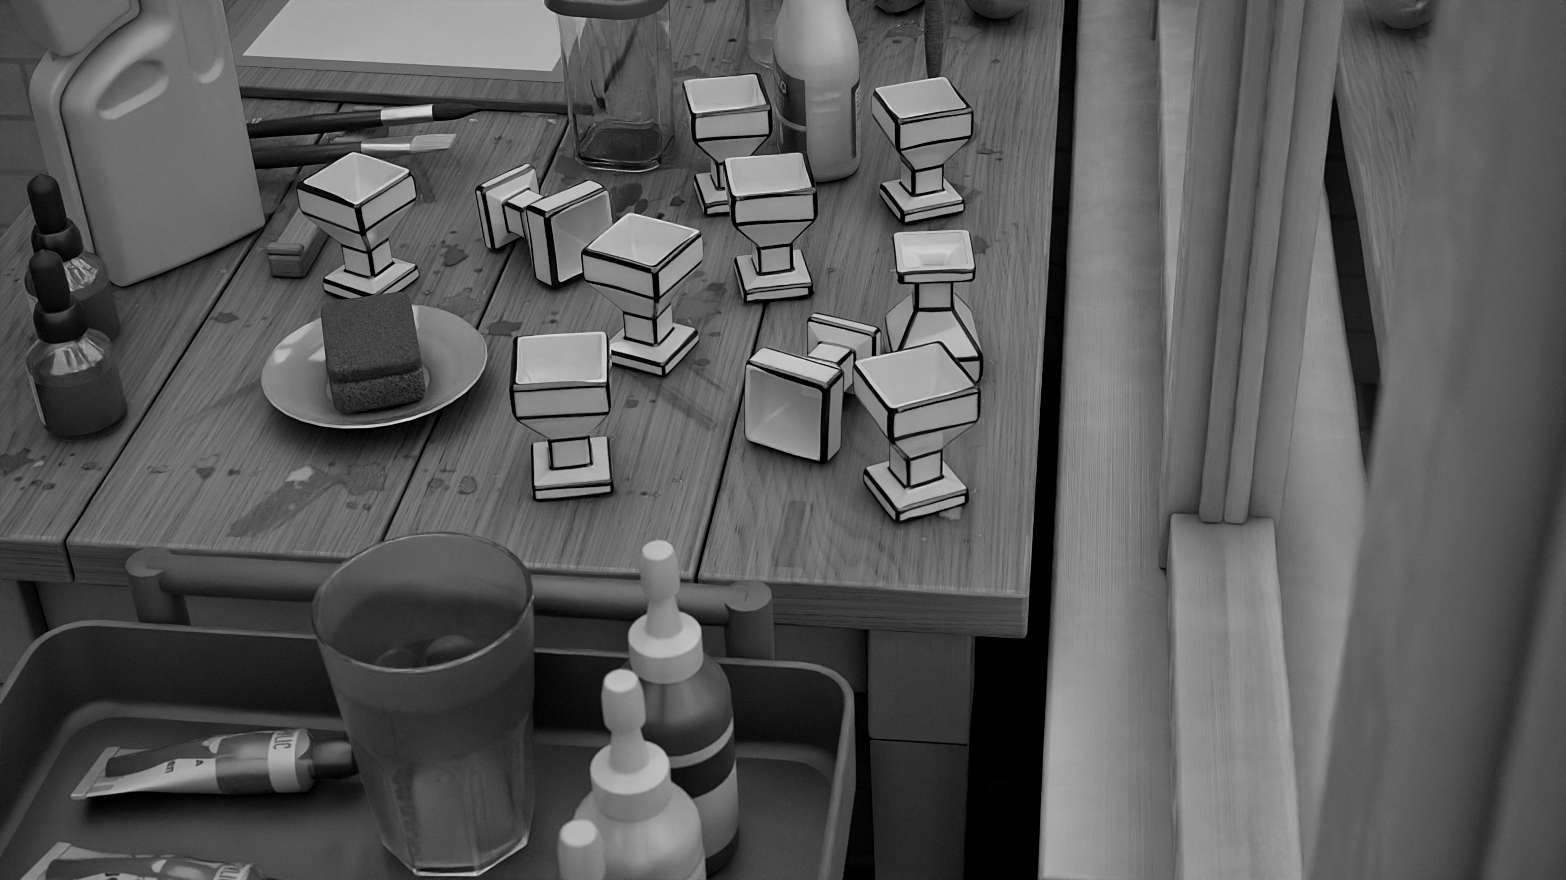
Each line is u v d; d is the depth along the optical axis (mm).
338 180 1299
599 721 986
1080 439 1253
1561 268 306
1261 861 931
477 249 1353
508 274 1327
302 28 1602
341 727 1002
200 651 992
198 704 1012
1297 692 1017
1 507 1151
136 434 1202
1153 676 1088
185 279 1335
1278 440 1098
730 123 1335
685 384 1223
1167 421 1126
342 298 1311
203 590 981
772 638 963
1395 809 368
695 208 1385
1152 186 1490
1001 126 1461
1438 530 334
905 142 1320
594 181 1315
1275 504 1121
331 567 975
